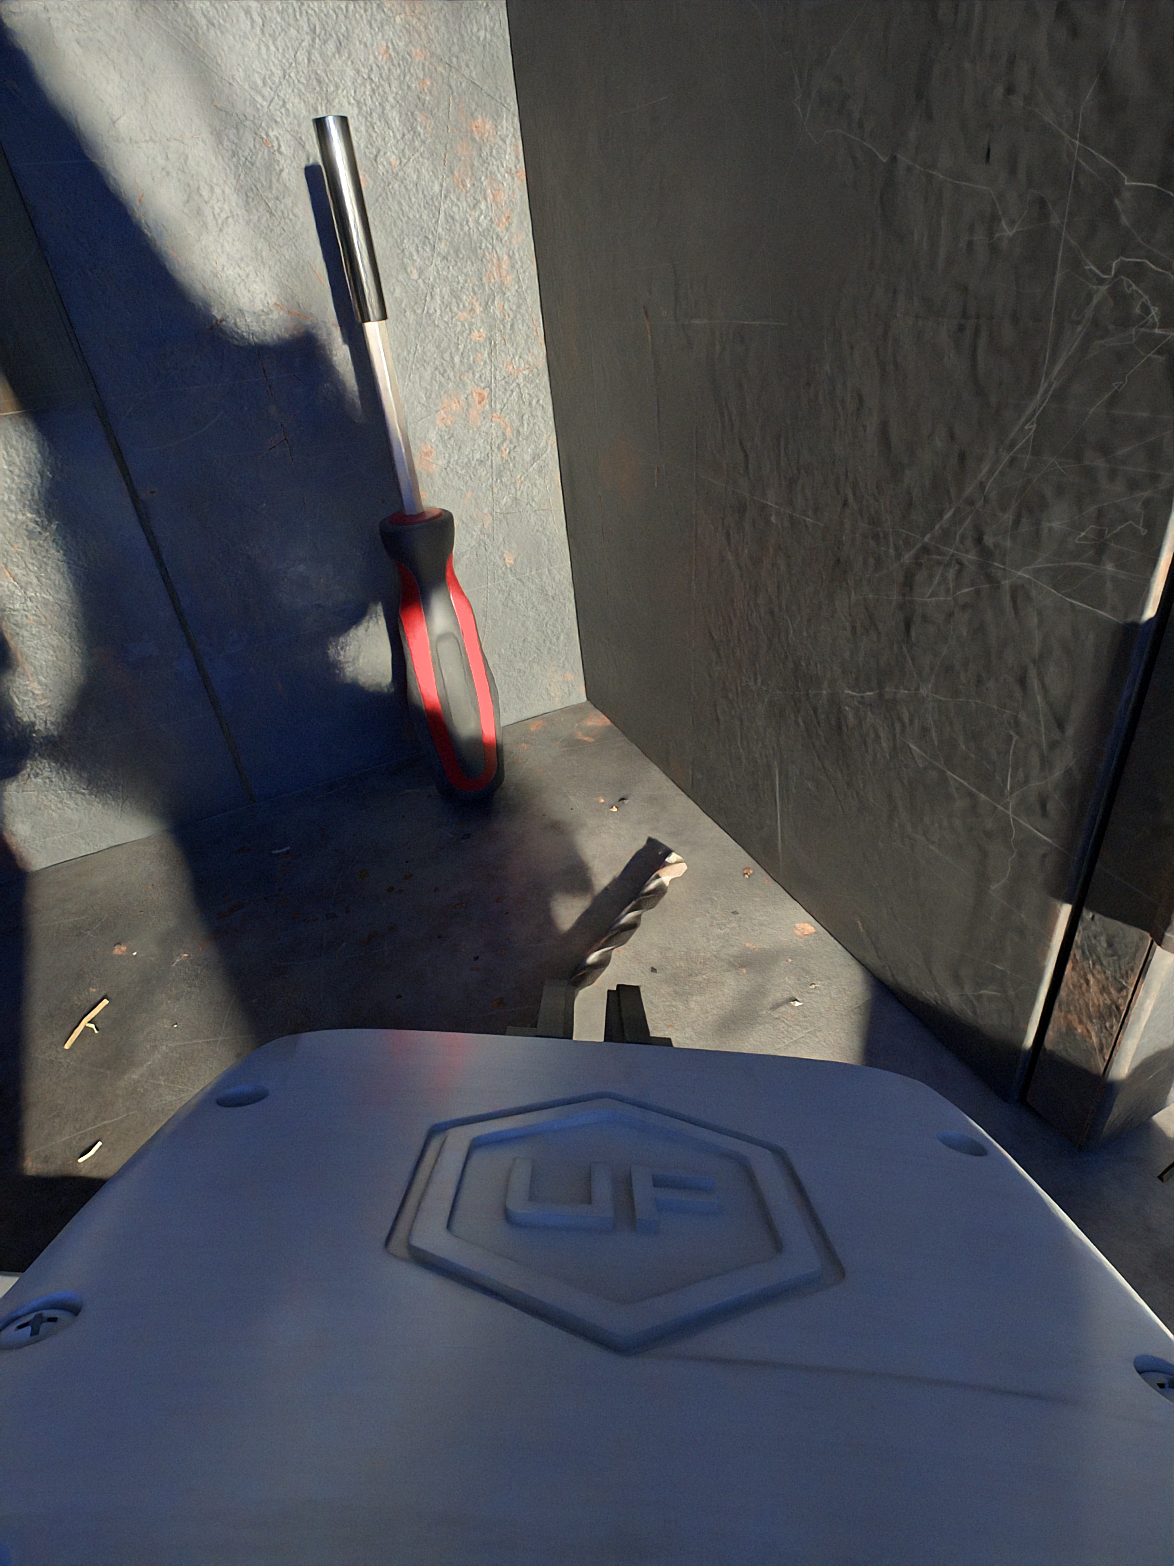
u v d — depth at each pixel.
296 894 0.303
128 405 0.276
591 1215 0.071
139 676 0.316
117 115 0.243
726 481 0.237
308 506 0.314
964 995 0.209
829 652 0.217
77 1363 0.054
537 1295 0.061
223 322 0.277
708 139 0.199
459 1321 0.058
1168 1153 0.194
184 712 0.329
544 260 0.302
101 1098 0.235
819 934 0.263
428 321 0.303
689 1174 0.080
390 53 0.264
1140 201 0.118
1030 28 0.125
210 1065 0.241
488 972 0.262
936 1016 0.223
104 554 0.293
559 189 0.275
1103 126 0.120
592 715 0.396
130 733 0.324
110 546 0.292
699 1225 0.073
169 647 0.316
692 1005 0.244
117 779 0.330
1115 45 0.115
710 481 0.245
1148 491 0.130
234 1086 0.095
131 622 0.306
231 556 0.311
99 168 0.247
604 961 0.256
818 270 0.179
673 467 0.262
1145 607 0.136
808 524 0.209
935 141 0.145
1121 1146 0.197
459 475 0.334
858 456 0.185
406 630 0.298
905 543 0.180
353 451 0.312
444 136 0.280
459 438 0.327
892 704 0.200
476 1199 0.075
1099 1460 0.052
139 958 0.282
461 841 0.321
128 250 0.258
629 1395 0.052
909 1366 0.057
